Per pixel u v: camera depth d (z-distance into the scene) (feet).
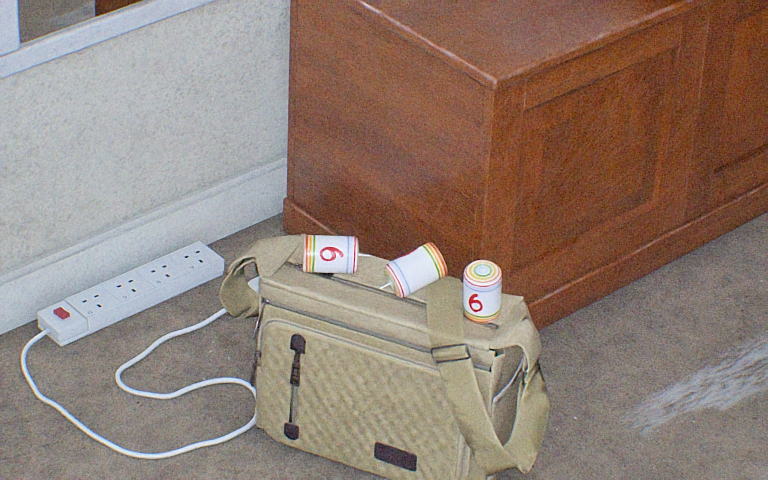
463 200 10.039
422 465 9.532
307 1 10.434
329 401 9.586
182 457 9.760
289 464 9.752
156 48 10.349
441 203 10.177
